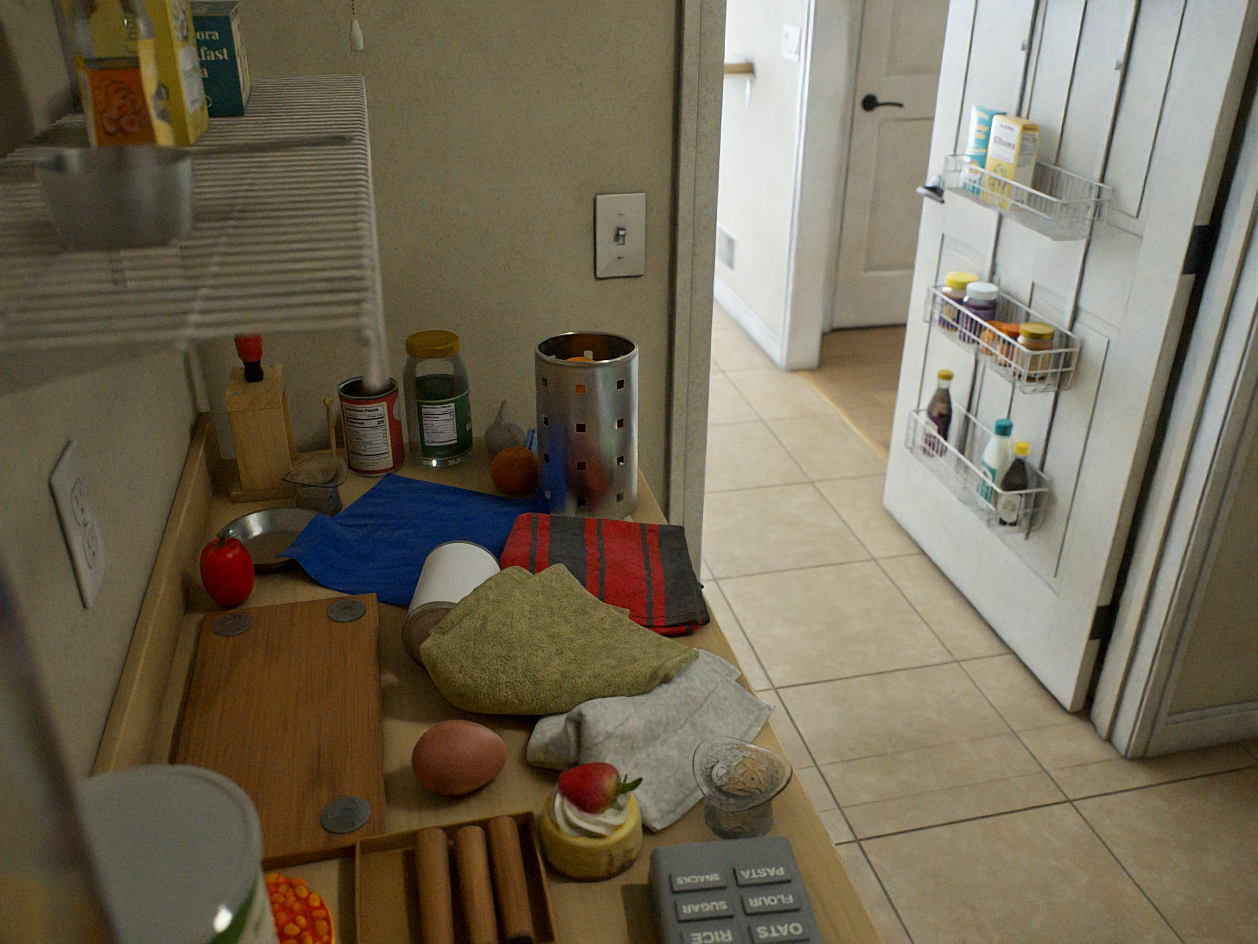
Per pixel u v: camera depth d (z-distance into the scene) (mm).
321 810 830
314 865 799
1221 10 1716
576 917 760
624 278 1484
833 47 3560
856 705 2355
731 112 4420
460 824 812
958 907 1874
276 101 901
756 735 931
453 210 1388
